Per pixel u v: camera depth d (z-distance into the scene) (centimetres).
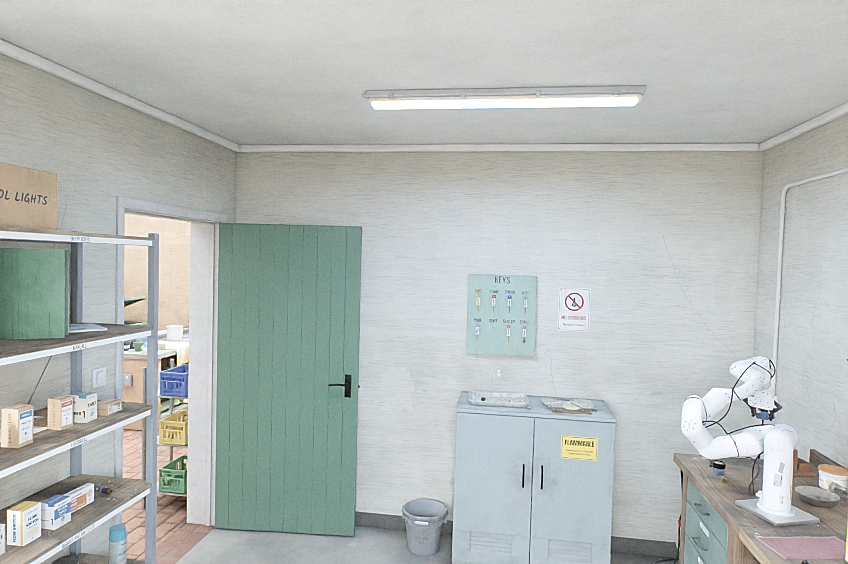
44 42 205.4
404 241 371.7
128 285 932.9
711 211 342.6
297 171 381.2
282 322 364.7
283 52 208.7
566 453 316.2
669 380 349.5
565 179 354.9
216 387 373.8
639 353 351.7
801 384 285.7
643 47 194.4
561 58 206.9
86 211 251.0
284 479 368.5
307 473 367.3
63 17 183.0
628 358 352.8
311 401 365.4
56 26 190.5
